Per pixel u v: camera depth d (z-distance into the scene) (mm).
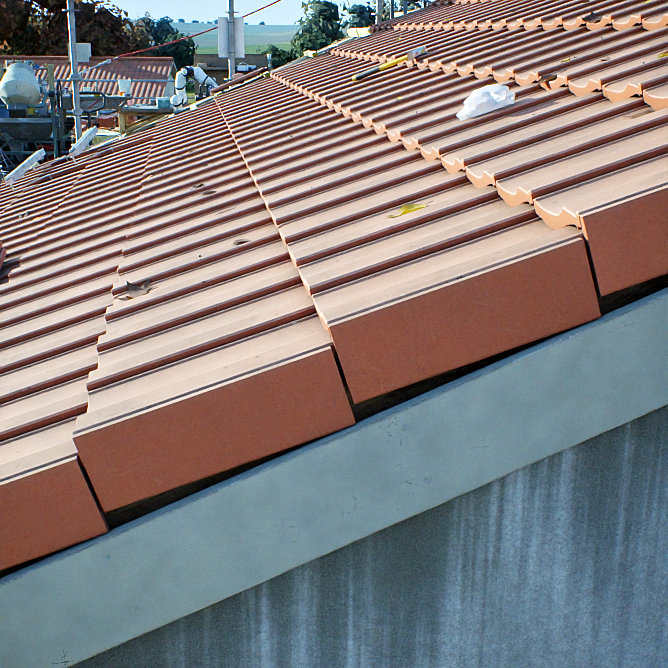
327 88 4121
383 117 2829
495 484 1453
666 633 1577
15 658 1396
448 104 2649
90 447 1331
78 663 1439
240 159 3383
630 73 2100
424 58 3759
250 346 1506
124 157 4892
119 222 3171
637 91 1933
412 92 3195
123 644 1440
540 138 1912
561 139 1893
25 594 1369
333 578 1459
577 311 1377
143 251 2435
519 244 1408
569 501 1480
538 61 2652
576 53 2648
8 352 2051
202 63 15719
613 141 1721
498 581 1503
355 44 5604
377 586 1474
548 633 1544
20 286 2624
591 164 1582
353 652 1502
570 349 1382
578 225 1364
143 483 1358
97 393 1509
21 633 1386
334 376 1353
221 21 7644
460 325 1358
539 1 4145
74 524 1360
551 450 1424
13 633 1384
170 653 1456
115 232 2993
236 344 1521
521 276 1350
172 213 2808
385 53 4496
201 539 1384
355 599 1475
